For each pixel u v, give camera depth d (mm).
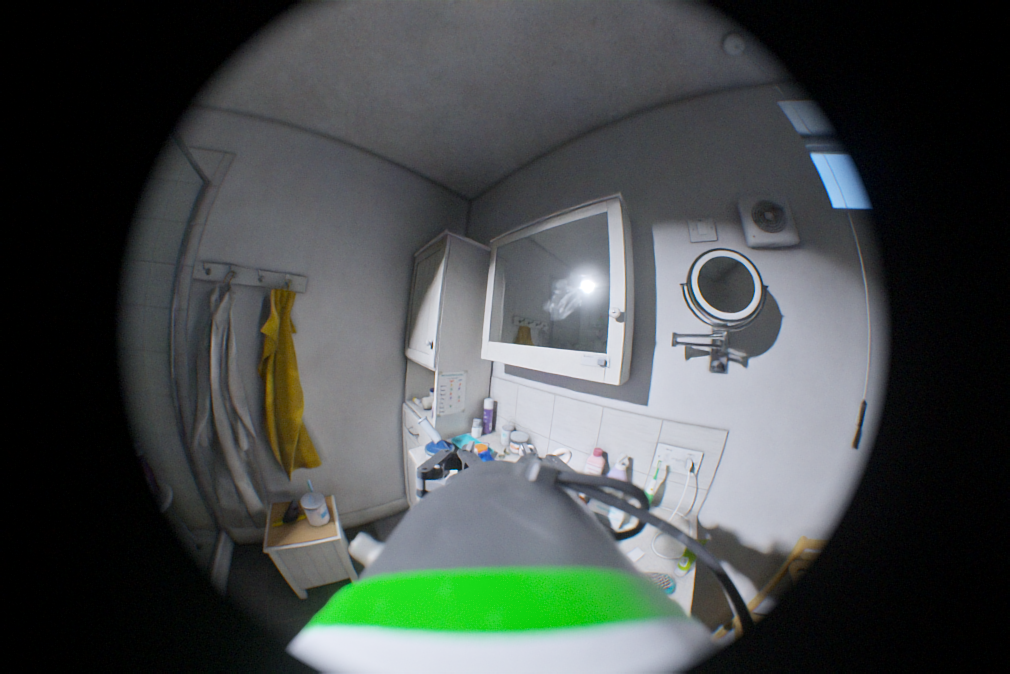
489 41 328
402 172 1020
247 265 522
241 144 329
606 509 426
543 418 814
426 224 1190
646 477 492
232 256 459
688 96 346
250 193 456
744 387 339
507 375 999
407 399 1132
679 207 478
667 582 169
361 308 959
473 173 1110
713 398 401
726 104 254
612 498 65
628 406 585
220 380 391
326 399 829
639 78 366
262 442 560
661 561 239
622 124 584
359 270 934
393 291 1082
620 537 70
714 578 204
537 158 946
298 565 312
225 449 344
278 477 583
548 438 786
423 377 1207
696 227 440
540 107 618
